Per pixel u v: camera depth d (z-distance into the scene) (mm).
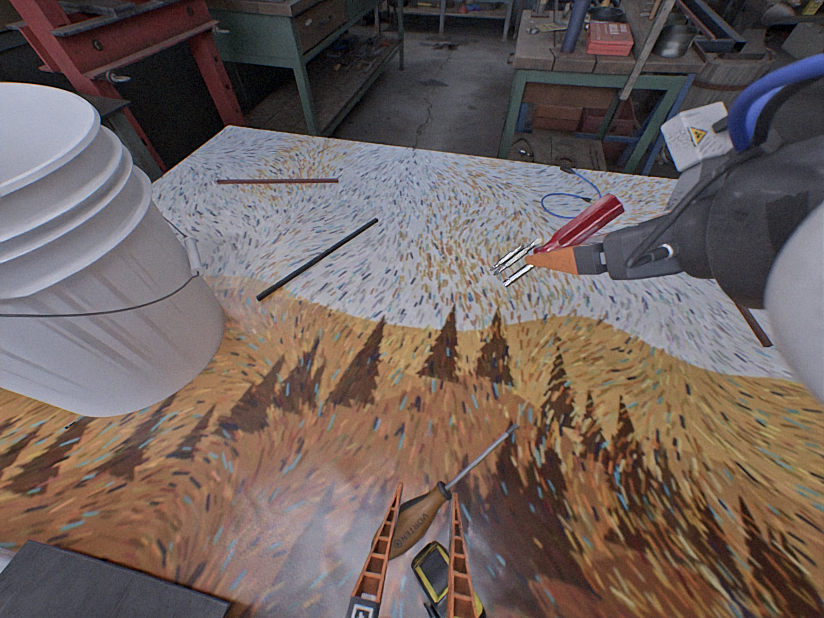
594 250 288
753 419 524
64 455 495
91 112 384
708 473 477
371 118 2836
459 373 571
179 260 499
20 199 308
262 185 923
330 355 593
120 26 1194
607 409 532
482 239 782
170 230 501
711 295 675
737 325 630
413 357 591
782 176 183
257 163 994
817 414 530
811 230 80
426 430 512
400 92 3173
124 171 403
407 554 418
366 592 264
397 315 647
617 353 594
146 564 417
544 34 1225
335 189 909
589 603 393
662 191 895
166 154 1866
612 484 467
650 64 1032
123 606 360
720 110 238
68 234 345
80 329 394
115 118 983
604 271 293
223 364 583
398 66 3601
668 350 597
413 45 4032
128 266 408
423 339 614
